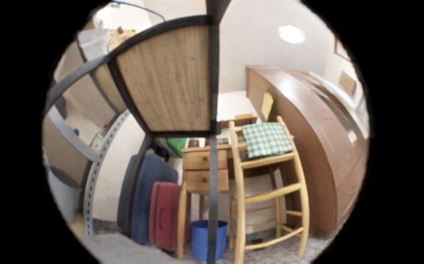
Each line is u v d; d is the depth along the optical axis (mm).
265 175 727
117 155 497
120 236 76
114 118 480
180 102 301
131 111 289
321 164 202
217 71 192
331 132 201
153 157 598
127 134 623
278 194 259
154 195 472
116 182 426
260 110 1065
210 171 298
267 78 718
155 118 360
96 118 326
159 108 319
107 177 362
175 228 362
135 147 700
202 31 124
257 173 734
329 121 240
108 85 323
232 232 406
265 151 331
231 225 444
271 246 192
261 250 194
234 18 569
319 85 517
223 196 723
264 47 894
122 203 354
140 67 184
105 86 319
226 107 1484
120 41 288
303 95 452
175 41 142
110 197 325
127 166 552
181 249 216
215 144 364
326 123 246
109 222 198
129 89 237
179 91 267
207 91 267
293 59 841
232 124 508
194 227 352
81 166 177
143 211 366
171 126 400
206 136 405
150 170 543
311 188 239
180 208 369
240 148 425
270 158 325
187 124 388
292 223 275
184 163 528
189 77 230
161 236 287
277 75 762
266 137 365
